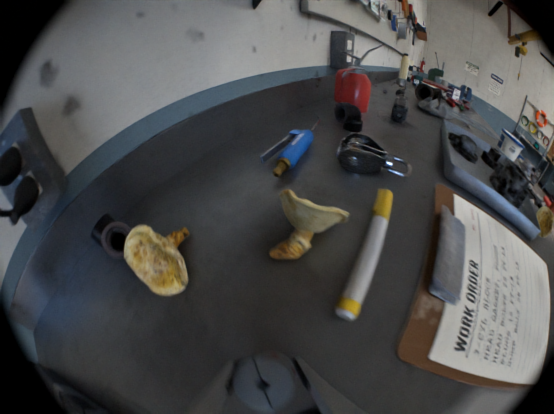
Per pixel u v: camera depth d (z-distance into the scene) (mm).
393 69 939
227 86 240
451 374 56
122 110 139
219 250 153
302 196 193
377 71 691
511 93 1399
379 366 81
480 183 162
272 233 163
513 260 97
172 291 120
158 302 116
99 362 58
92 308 96
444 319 89
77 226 126
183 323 107
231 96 257
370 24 403
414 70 2050
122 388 51
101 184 146
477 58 1671
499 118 2116
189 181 224
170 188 218
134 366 71
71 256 121
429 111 420
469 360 56
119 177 166
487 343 57
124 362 70
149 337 93
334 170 222
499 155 203
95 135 122
